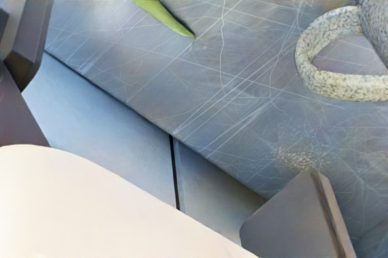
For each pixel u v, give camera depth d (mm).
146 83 363
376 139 406
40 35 140
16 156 101
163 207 117
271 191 426
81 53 347
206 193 405
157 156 389
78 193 102
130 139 378
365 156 414
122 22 337
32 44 132
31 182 97
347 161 415
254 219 205
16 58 127
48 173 101
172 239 110
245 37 350
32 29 136
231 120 385
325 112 388
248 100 377
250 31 348
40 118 328
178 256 107
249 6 338
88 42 343
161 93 368
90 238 95
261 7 339
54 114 338
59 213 95
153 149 390
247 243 202
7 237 86
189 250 111
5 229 87
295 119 389
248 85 370
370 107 389
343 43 358
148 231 107
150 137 395
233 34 348
